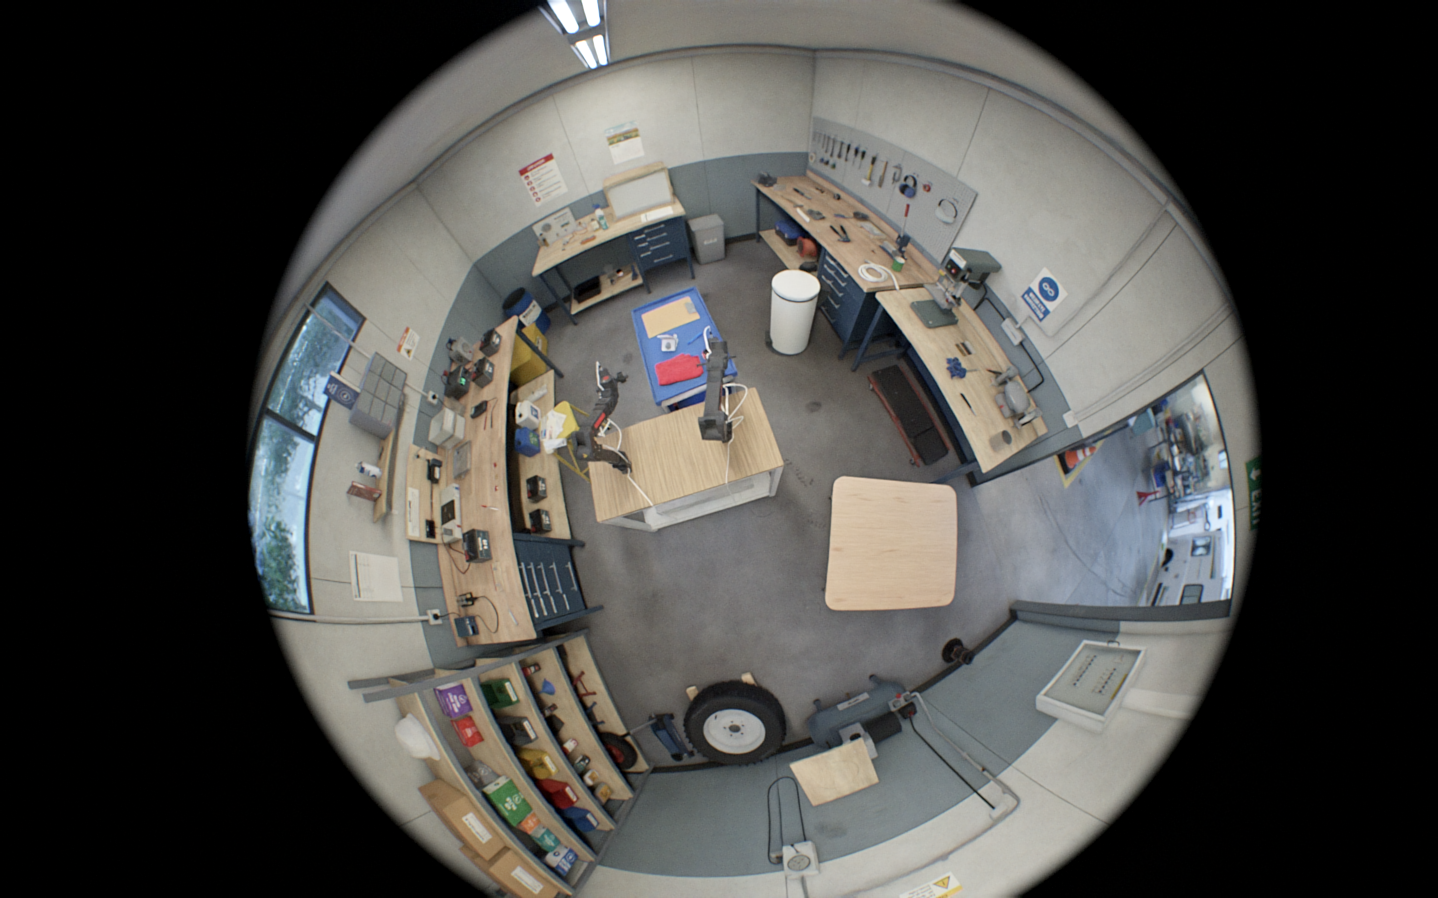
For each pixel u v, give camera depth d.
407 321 0.874
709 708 1.449
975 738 0.808
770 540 2.028
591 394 2.400
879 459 2.180
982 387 1.360
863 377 2.392
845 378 2.388
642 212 1.953
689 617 1.876
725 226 2.728
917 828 0.408
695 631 1.846
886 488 1.690
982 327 1.420
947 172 0.923
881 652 1.760
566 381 2.458
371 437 0.631
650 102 1.003
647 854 0.467
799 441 2.231
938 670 1.670
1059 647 0.964
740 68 0.819
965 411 1.314
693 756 1.474
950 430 2.167
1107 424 0.734
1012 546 1.925
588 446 0.935
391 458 0.791
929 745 0.956
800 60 0.739
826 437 2.237
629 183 1.617
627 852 0.452
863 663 1.742
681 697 1.687
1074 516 1.947
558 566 1.574
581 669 1.623
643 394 2.378
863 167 1.483
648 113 1.114
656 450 1.354
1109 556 1.737
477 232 1.331
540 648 1.232
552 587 1.421
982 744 0.732
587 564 1.979
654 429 1.385
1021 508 2.018
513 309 2.138
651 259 2.352
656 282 2.811
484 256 1.621
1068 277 0.655
